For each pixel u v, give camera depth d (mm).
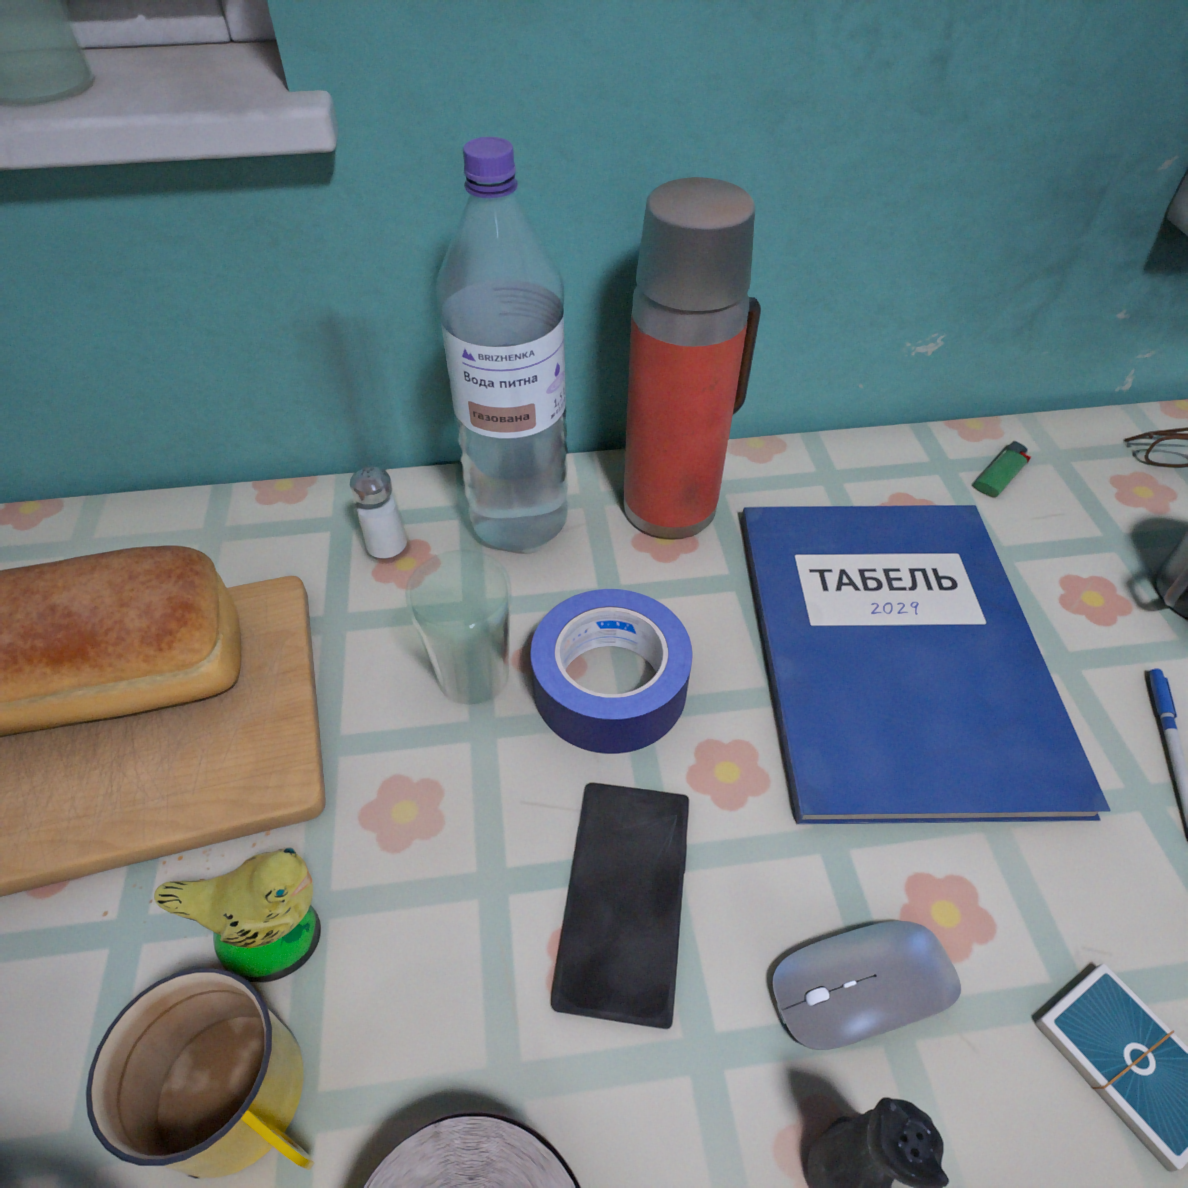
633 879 554
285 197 636
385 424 804
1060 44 627
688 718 645
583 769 617
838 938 519
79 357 712
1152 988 521
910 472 826
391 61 578
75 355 710
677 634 636
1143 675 671
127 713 604
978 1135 471
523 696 658
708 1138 470
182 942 538
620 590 664
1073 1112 478
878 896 557
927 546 739
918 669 655
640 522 763
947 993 503
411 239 673
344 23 558
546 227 680
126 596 570
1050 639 694
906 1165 376
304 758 600
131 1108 445
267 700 631
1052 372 866
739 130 643
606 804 588
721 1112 478
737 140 649
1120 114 673
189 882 493
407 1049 498
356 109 598
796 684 645
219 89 587
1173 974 526
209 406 764
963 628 680
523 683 666
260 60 623
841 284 755
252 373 744
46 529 774
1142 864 572
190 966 528
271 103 571
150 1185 456
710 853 576
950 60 626
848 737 616
